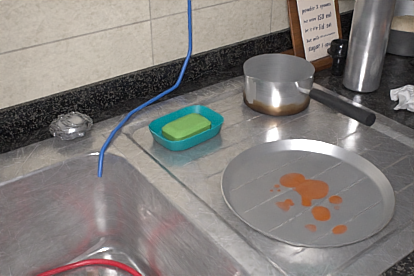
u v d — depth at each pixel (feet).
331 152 2.539
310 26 3.428
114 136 2.670
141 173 2.386
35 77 2.653
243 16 3.354
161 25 2.990
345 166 2.464
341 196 2.263
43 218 2.527
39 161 2.471
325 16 3.498
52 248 2.634
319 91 2.655
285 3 3.540
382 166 2.466
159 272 2.532
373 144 2.639
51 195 2.503
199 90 3.138
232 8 3.266
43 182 2.446
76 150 2.555
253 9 3.381
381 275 1.838
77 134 2.592
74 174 2.536
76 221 2.660
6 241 2.451
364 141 2.665
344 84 3.168
